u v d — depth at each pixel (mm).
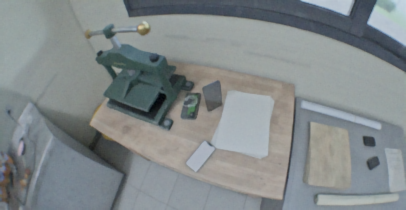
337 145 686
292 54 697
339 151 667
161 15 690
